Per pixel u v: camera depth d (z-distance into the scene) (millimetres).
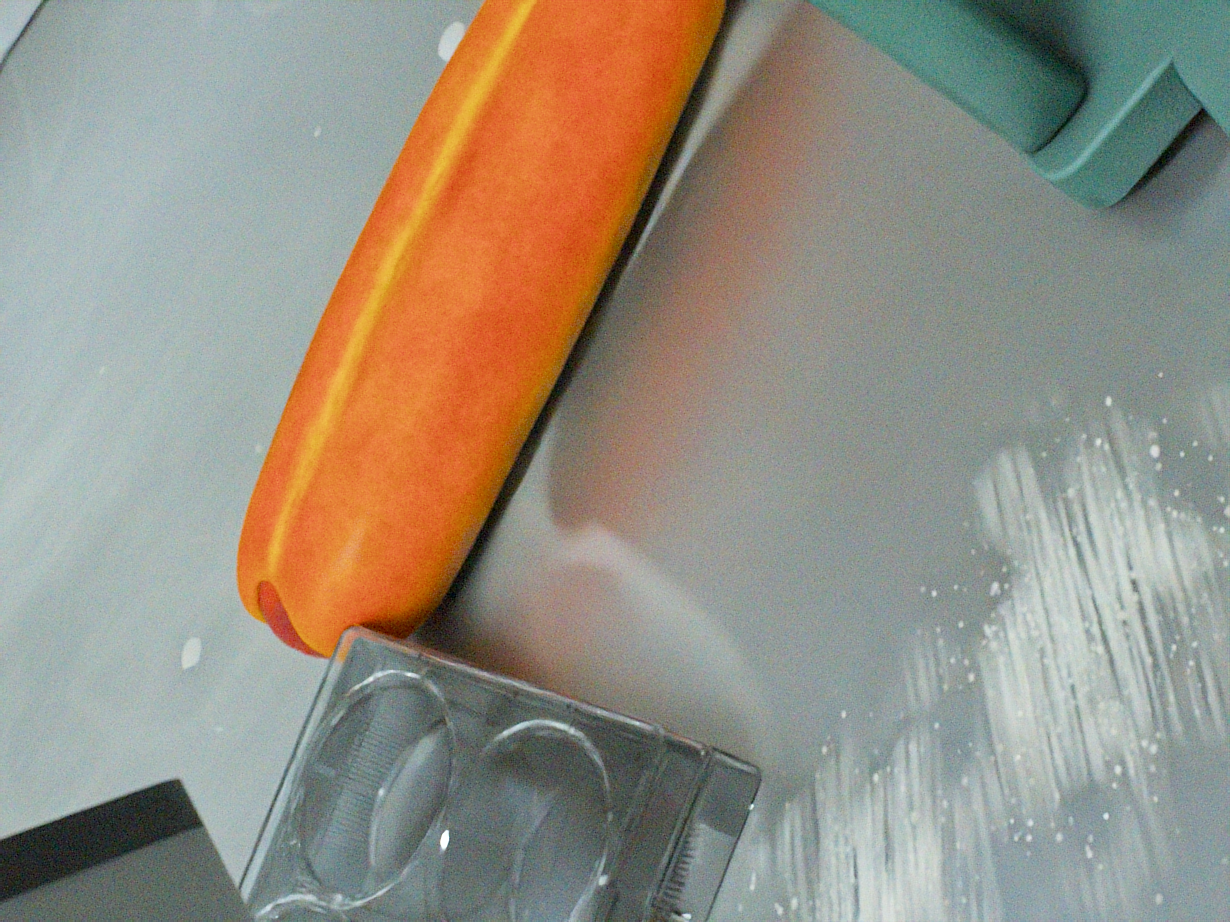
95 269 668
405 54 613
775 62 531
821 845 457
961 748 444
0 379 679
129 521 621
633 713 496
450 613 538
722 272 520
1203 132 455
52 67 715
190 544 603
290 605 527
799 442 492
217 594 590
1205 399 436
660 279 531
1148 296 451
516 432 528
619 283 539
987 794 438
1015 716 439
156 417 628
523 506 535
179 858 88
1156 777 418
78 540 632
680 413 515
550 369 529
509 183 523
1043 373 460
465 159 528
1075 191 451
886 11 424
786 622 479
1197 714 417
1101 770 425
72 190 688
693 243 529
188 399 623
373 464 521
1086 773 427
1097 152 445
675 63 530
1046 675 438
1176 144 458
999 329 470
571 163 523
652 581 504
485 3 547
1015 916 426
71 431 650
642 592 505
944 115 496
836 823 456
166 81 676
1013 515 454
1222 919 402
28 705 623
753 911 461
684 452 510
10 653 635
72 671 616
